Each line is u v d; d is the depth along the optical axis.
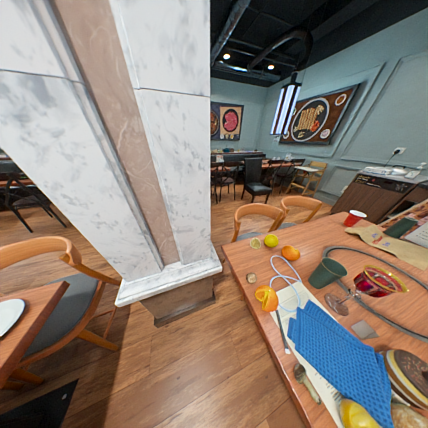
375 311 0.415
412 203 1.625
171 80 0.236
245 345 0.814
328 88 2.319
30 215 2.099
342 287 0.480
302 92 2.748
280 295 0.452
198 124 0.292
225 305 1.008
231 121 3.719
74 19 0.186
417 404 0.255
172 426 0.582
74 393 0.652
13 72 0.177
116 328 0.876
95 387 0.669
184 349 0.794
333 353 0.319
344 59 2.060
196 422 0.591
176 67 0.229
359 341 0.340
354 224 0.799
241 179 3.712
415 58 1.502
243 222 2.019
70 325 0.572
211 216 2.160
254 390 0.669
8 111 0.194
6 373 0.309
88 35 0.197
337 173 2.415
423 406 0.250
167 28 0.201
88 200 0.302
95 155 0.260
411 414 0.234
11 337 0.348
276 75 2.930
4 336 0.349
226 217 2.139
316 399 0.264
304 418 0.262
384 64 1.711
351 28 1.931
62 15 0.181
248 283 0.489
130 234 0.399
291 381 0.292
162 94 0.243
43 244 0.643
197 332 0.865
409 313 0.412
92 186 0.289
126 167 0.316
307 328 0.361
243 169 3.188
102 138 0.256
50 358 0.754
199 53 0.229
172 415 0.605
